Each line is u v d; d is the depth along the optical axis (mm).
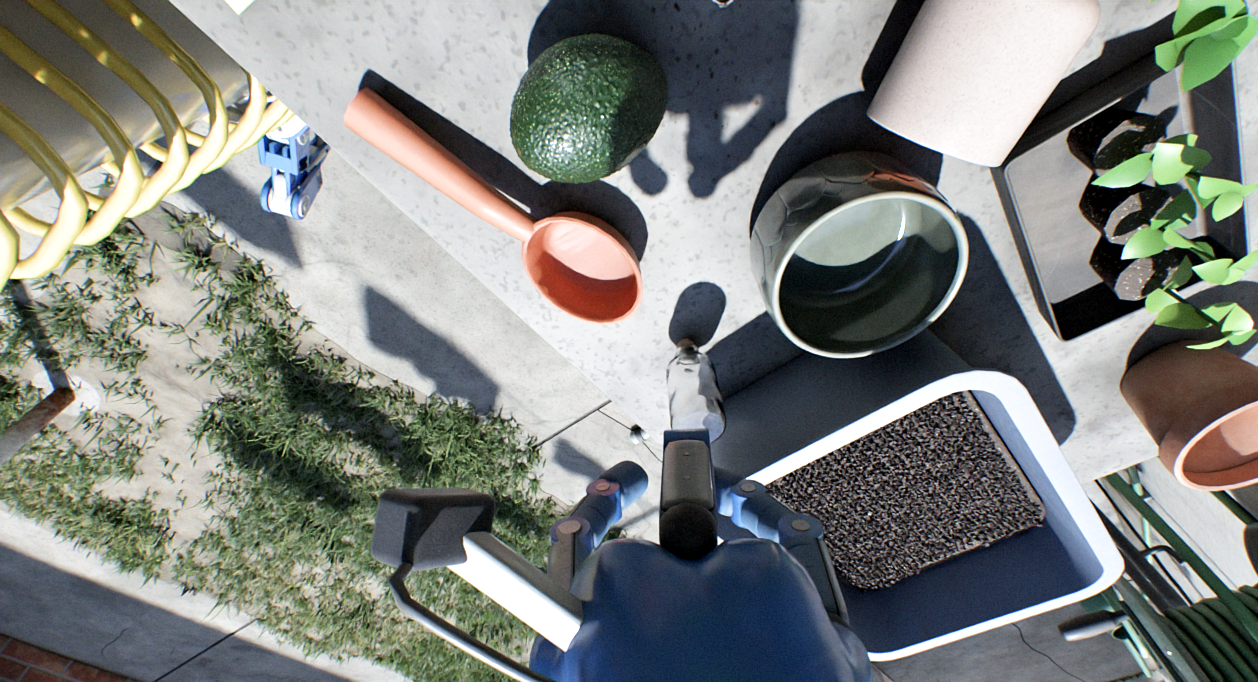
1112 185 339
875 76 348
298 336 1484
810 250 408
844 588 596
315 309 1435
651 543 165
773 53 340
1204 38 130
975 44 276
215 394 1602
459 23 328
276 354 1508
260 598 2215
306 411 1638
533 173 381
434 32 331
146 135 629
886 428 445
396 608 2305
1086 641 2558
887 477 488
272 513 1873
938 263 370
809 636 145
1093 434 543
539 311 449
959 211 403
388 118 337
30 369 1539
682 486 182
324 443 1685
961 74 283
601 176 320
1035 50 270
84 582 2164
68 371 1545
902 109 304
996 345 477
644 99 299
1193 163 299
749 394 485
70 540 1971
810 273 419
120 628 2374
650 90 303
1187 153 295
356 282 1389
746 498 249
